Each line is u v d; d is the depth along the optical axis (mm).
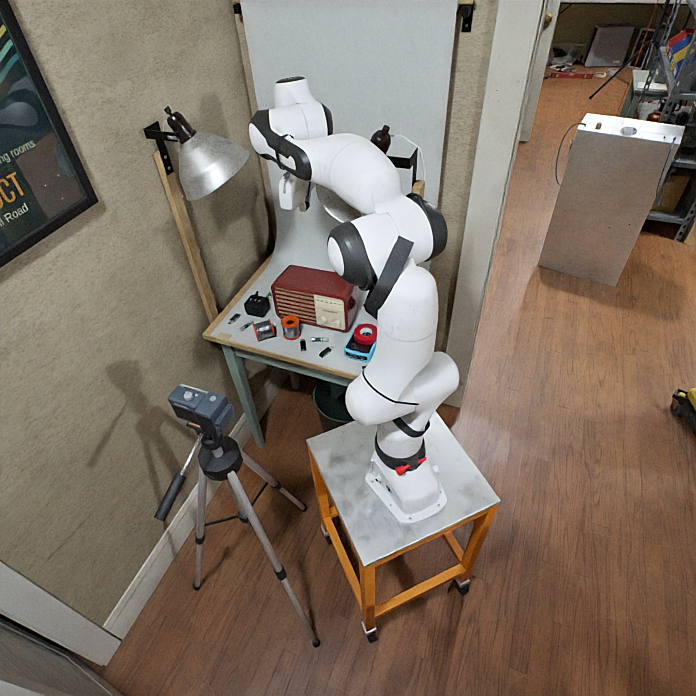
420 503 1118
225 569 1715
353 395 947
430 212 804
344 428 1337
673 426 2028
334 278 1482
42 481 1134
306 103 1000
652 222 3164
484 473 1926
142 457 1469
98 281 1152
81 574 1335
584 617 1536
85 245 1092
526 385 2237
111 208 1136
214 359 1727
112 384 1277
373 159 778
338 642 1529
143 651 1543
